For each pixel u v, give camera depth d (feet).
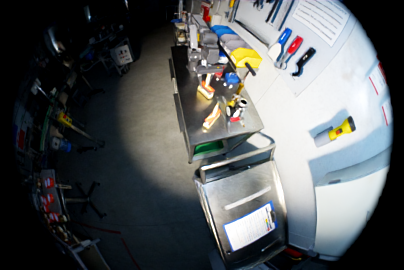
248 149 3.208
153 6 12.944
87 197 2.966
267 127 2.280
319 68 0.838
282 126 1.850
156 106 5.548
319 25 0.483
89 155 4.106
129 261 2.189
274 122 2.045
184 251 3.054
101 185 3.702
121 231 2.990
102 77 6.110
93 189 3.284
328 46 0.549
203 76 2.644
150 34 8.902
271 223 1.587
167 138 4.990
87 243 1.006
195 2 4.114
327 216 0.520
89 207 3.043
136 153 4.564
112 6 8.714
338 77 0.618
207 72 1.725
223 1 2.064
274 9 0.913
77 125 4.548
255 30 1.653
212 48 1.406
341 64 0.498
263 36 1.549
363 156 0.347
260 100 2.324
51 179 1.085
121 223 3.179
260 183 1.941
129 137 4.791
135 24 10.747
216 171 4.661
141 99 5.629
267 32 1.413
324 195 0.679
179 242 3.246
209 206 1.718
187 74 2.622
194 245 3.243
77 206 2.785
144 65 6.722
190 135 2.044
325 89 0.875
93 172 3.841
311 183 1.217
